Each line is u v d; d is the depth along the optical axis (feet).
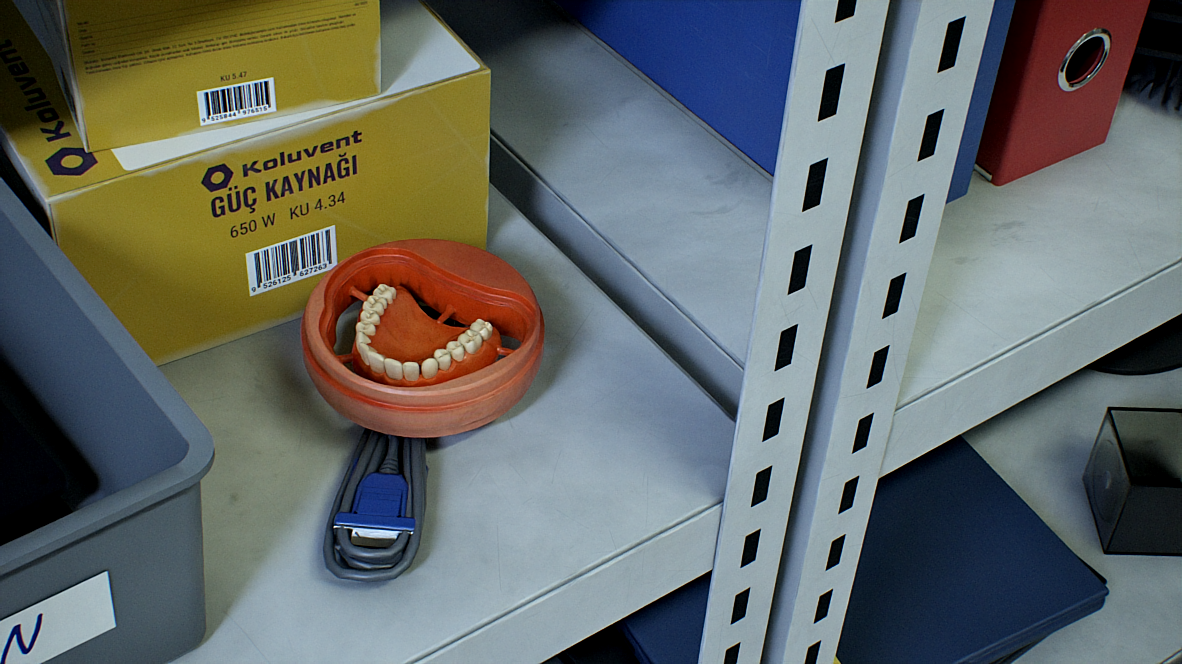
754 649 2.581
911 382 2.466
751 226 2.701
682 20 2.814
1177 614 4.054
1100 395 4.580
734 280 2.604
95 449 2.150
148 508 1.828
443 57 2.404
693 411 2.397
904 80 1.946
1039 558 3.949
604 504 2.262
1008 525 4.016
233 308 2.403
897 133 1.998
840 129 1.925
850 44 1.844
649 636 3.719
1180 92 2.948
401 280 2.419
